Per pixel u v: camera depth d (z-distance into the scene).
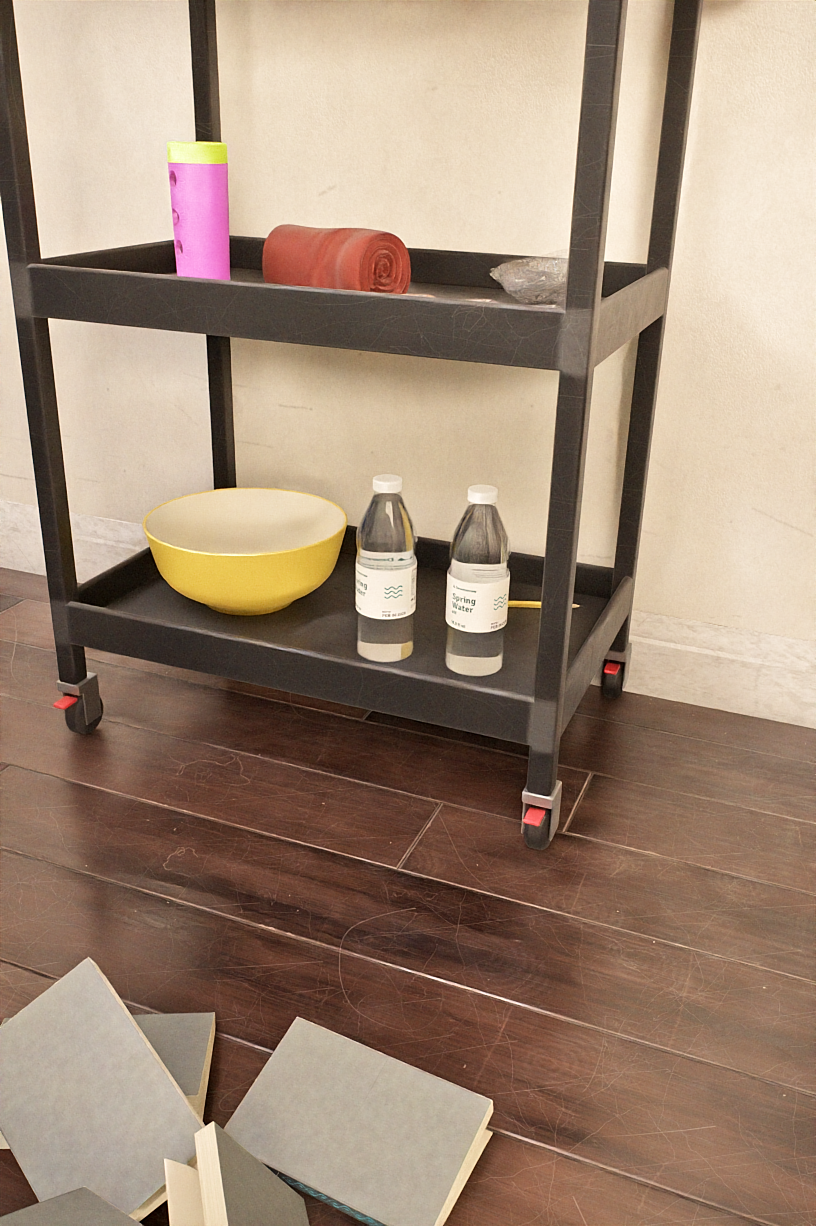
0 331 1.607
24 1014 0.782
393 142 1.290
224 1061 0.853
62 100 1.430
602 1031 0.891
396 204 1.317
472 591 1.109
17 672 1.435
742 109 1.143
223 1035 0.877
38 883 1.044
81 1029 0.771
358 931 0.994
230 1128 0.776
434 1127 0.765
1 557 1.758
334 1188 0.736
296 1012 0.902
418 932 0.994
